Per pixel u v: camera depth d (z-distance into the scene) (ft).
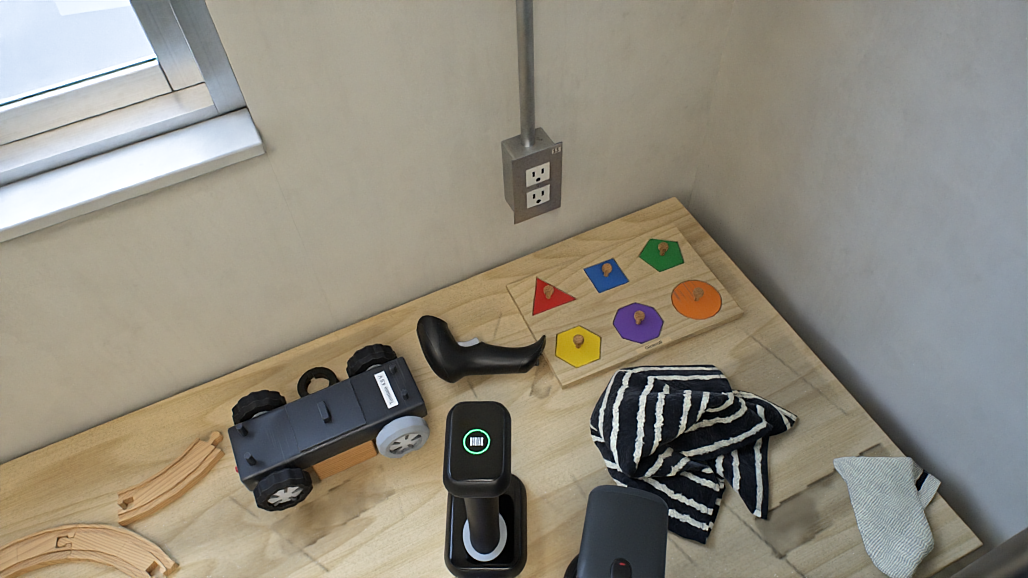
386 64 2.494
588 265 3.407
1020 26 1.957
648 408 2.743
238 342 3.194
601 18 2.748
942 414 2.769
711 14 2.976
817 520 2.670
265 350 3.310
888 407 3.042
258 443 2.708
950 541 2.597
